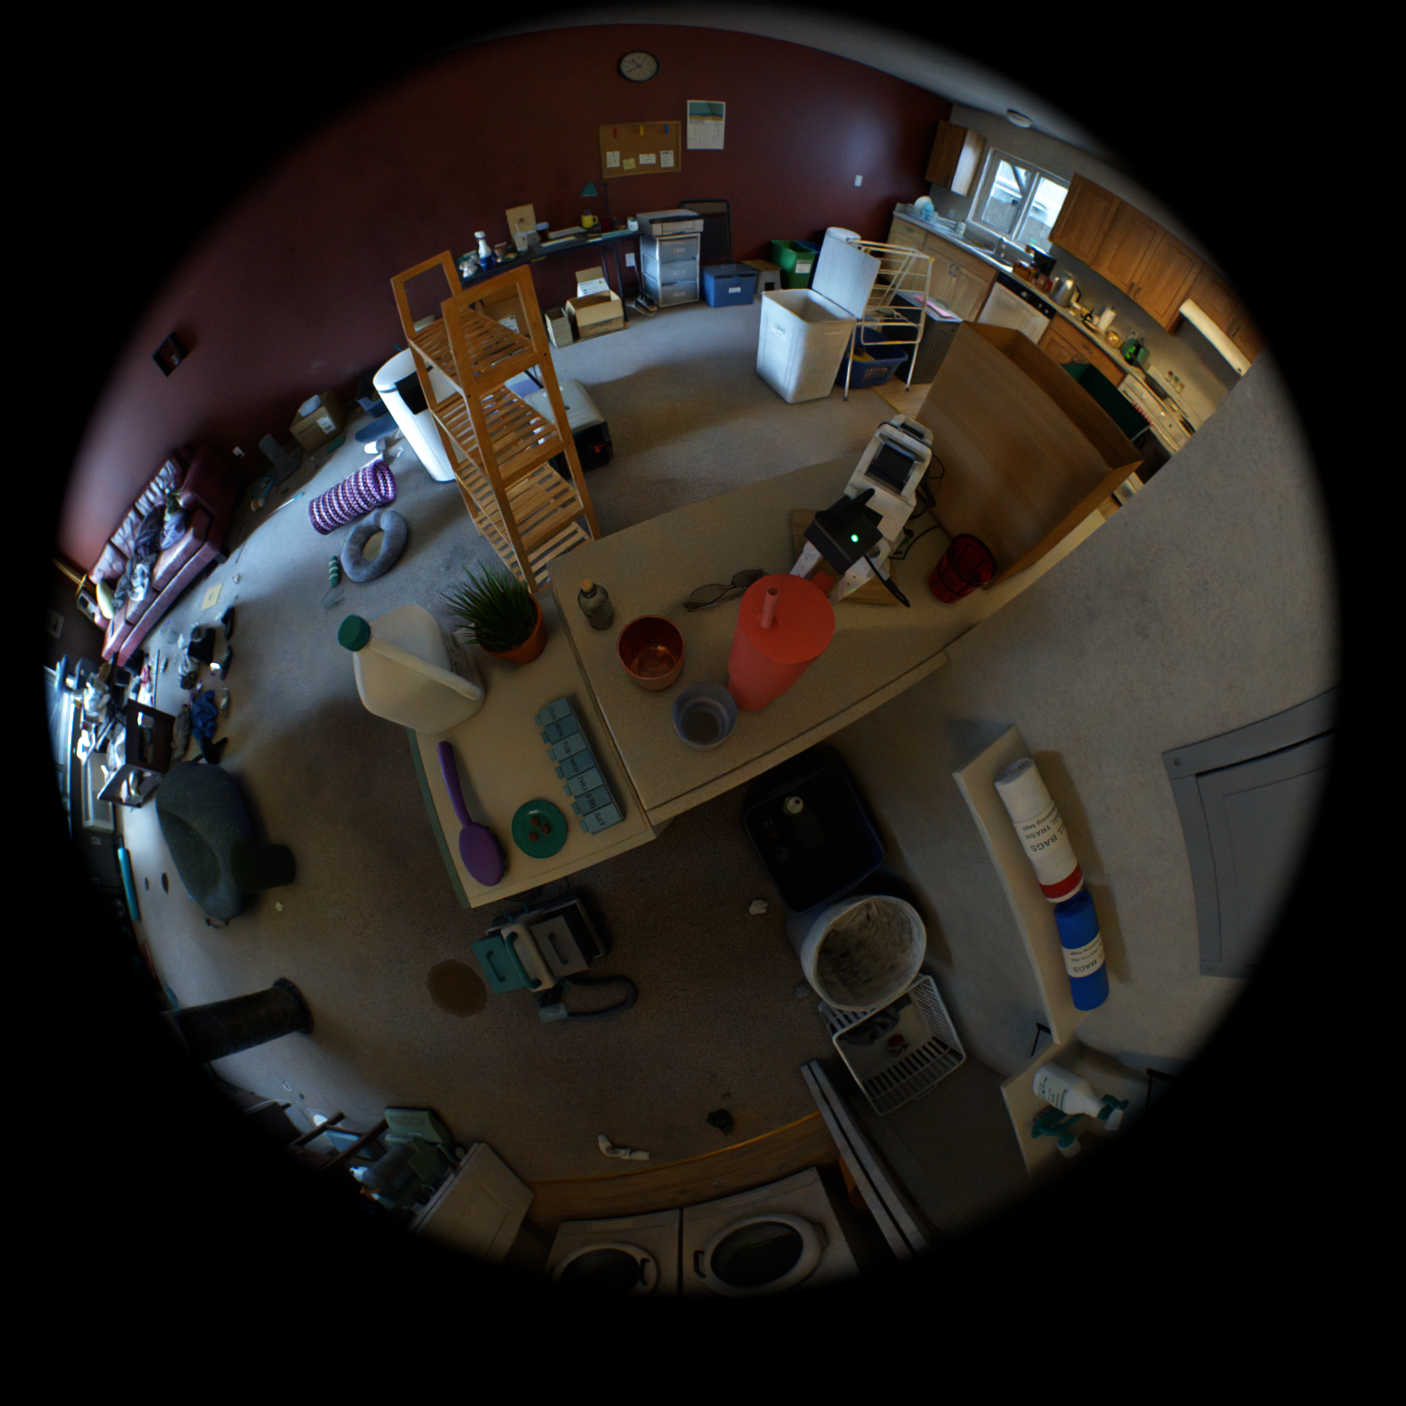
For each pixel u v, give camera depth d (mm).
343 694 1447
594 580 605
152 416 859
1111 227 825
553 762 605
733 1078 959
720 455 1919
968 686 548
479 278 1640
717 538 634
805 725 532
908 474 294
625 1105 898
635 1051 1003
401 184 1022
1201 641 183
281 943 972
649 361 2248
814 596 347
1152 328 1188
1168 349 1159
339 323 1623
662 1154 791
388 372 1256
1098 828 343
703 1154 794
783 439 1978
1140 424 470
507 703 636
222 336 986
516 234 1629
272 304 1126
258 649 1511
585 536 1598
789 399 2073
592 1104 891
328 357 1777
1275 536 84
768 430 2001
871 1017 1028
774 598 285
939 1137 500
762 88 1085
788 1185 656
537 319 677
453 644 576
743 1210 562
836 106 1232
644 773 507
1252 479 91
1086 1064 287
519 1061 948
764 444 1958
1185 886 194
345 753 1354
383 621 454
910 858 920
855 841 1086
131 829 900
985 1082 623
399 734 1399
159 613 1431
